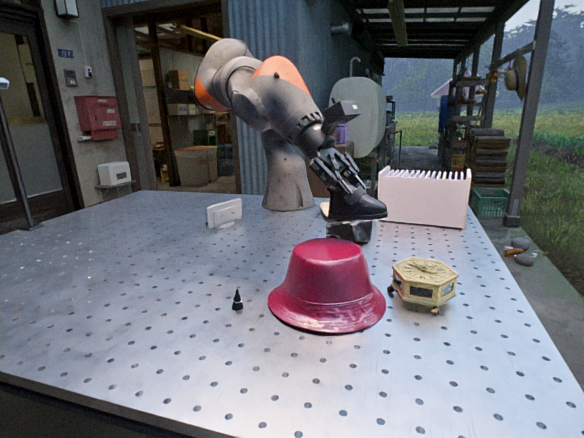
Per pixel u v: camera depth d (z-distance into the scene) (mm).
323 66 3628
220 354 620
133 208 1614
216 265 982
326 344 637
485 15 4831
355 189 746
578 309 1949
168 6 2994
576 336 1725
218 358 610
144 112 3549
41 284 903
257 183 3240
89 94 3150
